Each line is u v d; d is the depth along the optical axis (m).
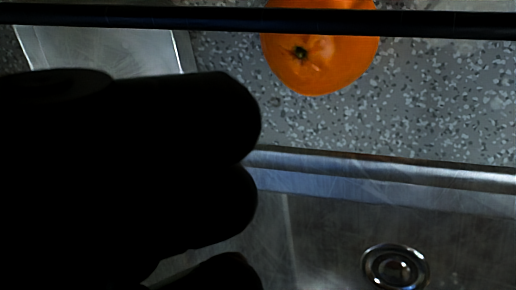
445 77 0.228
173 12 0.110
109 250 0.059
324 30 0.102
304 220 0.534
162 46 0.254
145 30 0.252
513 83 0.222
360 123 0.254
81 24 0.118
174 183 0.063
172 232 0.062
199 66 0.260
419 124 0.246
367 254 0.536
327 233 0.536
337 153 0.267
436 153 0.253
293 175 0.283
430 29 0.096
